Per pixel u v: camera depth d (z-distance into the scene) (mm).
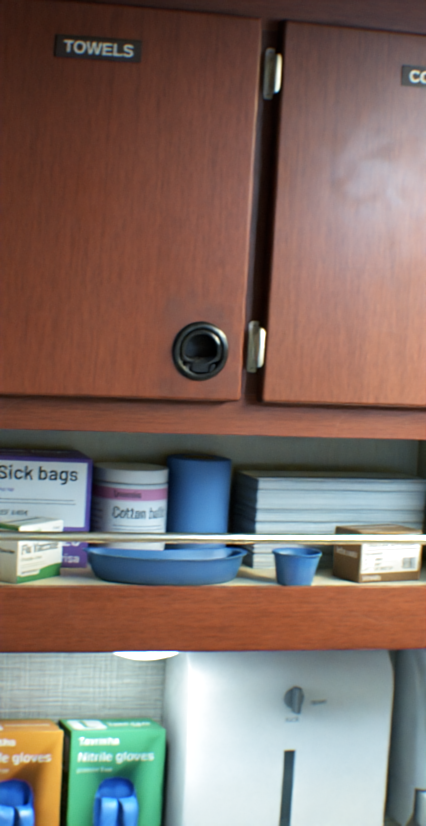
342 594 2417
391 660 2795
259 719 2617
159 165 2277
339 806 2665
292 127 2322
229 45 2289
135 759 2613
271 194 2331
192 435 2664
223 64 2289
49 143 2235
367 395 2381
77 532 2337
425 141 2375
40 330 2252
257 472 2642
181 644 2359
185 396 2312
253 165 2314
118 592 2329
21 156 2227
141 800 2621
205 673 2595
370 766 2674
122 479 2534
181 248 2294
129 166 2266
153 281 2287
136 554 2470
